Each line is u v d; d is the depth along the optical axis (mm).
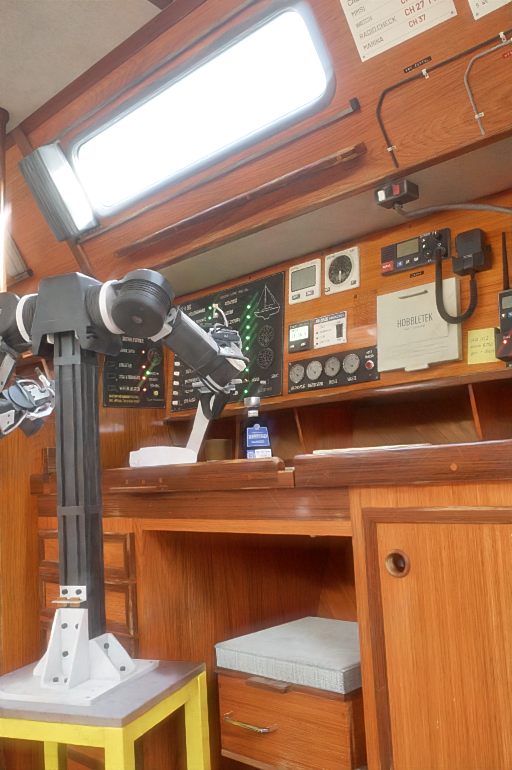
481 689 960
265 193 1543
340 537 1974
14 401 1453
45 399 1556
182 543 1608
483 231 1511
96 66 1713
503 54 1184
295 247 1845
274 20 1417
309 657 1289
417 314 1577
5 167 1913
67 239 2045
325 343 1787
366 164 1430
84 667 1247
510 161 1374
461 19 1196
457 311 1514
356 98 1371
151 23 1561
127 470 1548
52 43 1649
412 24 1245
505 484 966
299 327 1856
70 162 1932
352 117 1399
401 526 1063
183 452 1684
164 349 2242
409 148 1361
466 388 1648
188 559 1614
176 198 1775
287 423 2258
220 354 1379
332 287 1795
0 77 1780
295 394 1838
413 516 1042
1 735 1147
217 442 1923
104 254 2042
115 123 1785
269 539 1814
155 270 1974
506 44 1172
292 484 1211
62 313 1328
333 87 1386
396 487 1088
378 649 1072
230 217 1703
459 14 1194
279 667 1306
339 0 1301
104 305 1302
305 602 1882
